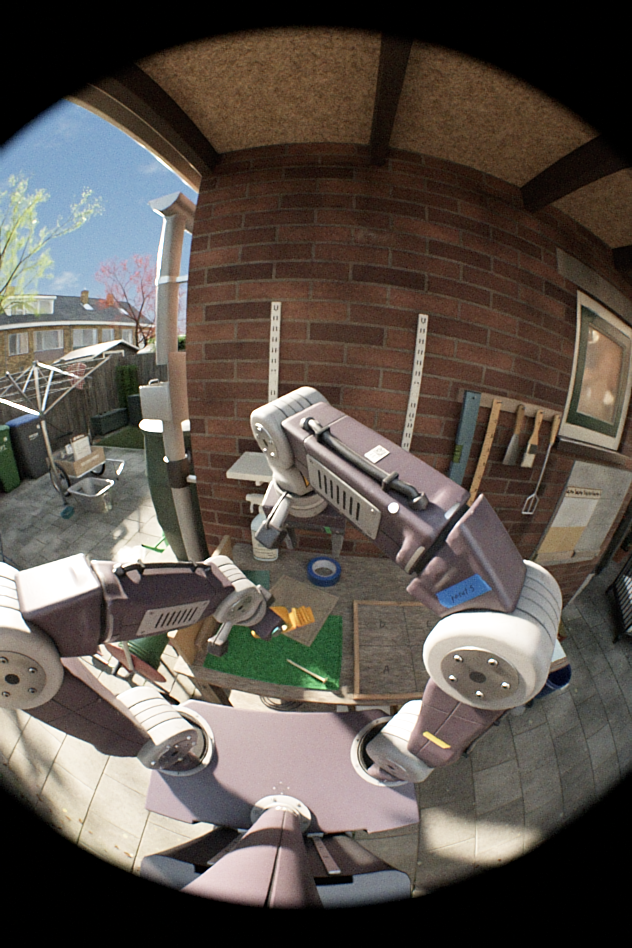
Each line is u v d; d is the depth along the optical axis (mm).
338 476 182
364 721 321
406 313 638
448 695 137
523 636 90
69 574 132
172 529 1369
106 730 118
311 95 181
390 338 674
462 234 501
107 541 2005
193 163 388
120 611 145
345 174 460
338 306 653
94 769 362
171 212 541
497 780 404
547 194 257
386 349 688
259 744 273
